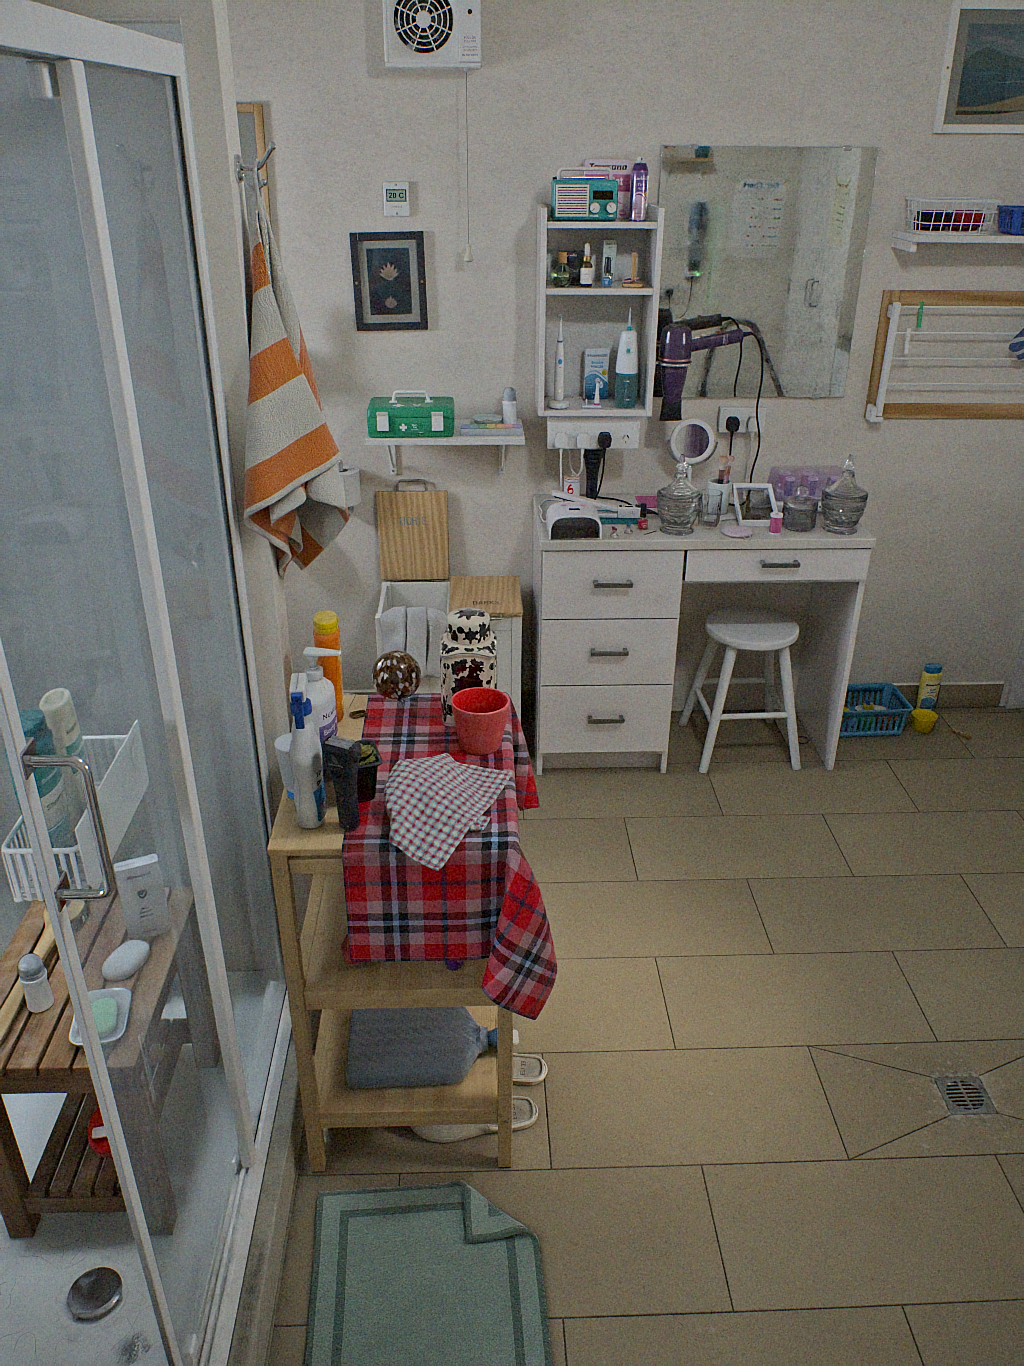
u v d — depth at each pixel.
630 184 2.897
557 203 2.814
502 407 3.252
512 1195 2.056
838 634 3.305
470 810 1.787
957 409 3.289
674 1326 1.827
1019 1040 2.407
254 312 1.736
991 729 3.662
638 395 3.215
